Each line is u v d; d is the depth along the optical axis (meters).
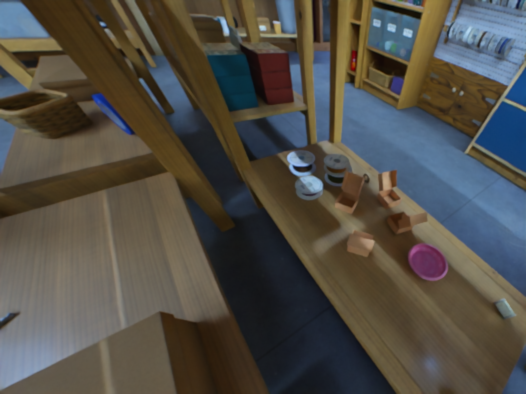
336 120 0.761
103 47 0.297
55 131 0.532
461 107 1.582
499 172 1.330
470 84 1.450
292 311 0.620
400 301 0.464
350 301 0.448
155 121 0.403
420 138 1.471
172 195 0.473
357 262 0.510
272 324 0.589
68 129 0.555
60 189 0.483
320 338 0.586
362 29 1.584
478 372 0.395
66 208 0.410
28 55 1.433
